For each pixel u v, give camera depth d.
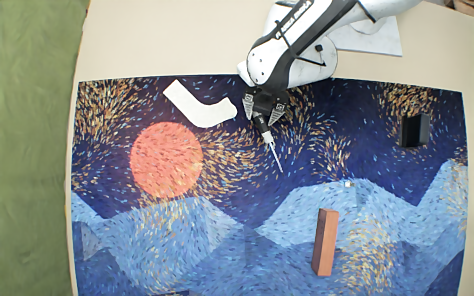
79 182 0.736
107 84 0.758
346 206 0.735
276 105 0.660
